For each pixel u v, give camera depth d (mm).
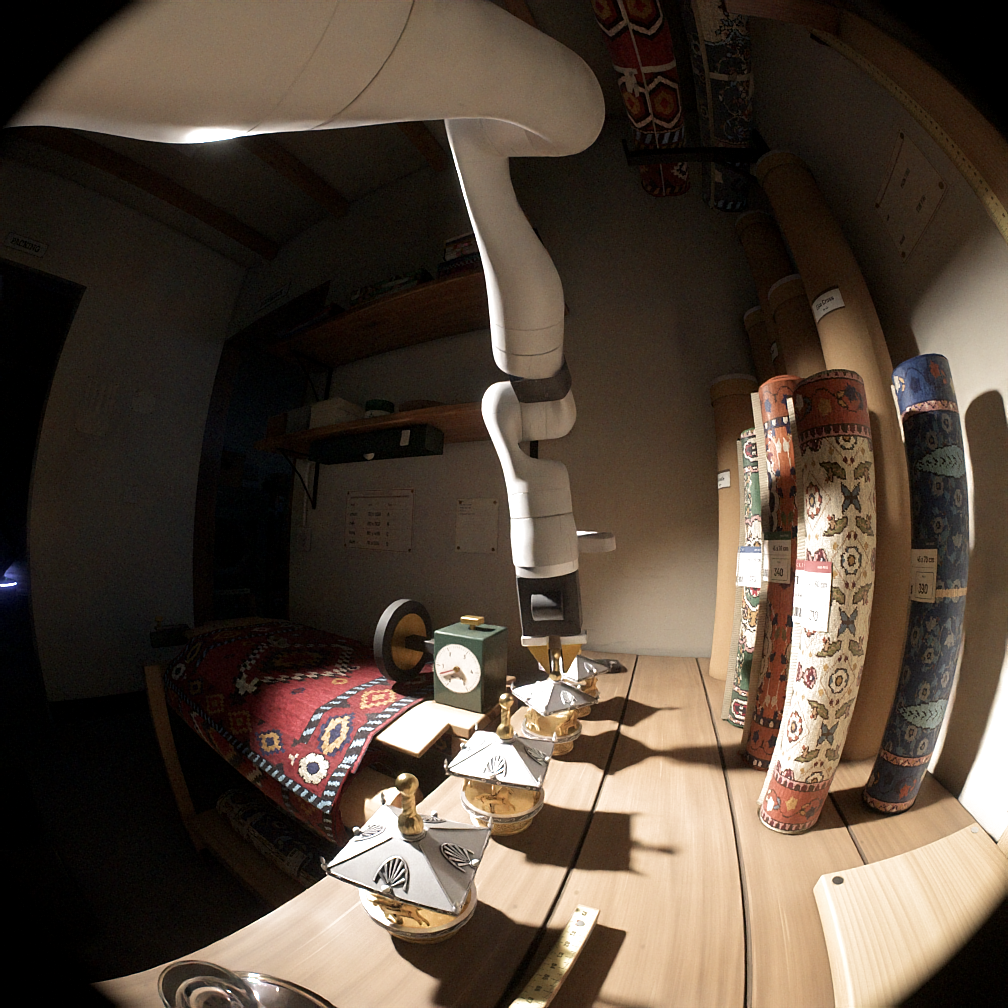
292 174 1157
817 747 205
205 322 1704
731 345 828
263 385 3173
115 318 1140
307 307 1631
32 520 820
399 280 971
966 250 116
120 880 294
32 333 1426
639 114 513
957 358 196
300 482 1366
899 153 134
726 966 84
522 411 397
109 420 1228
